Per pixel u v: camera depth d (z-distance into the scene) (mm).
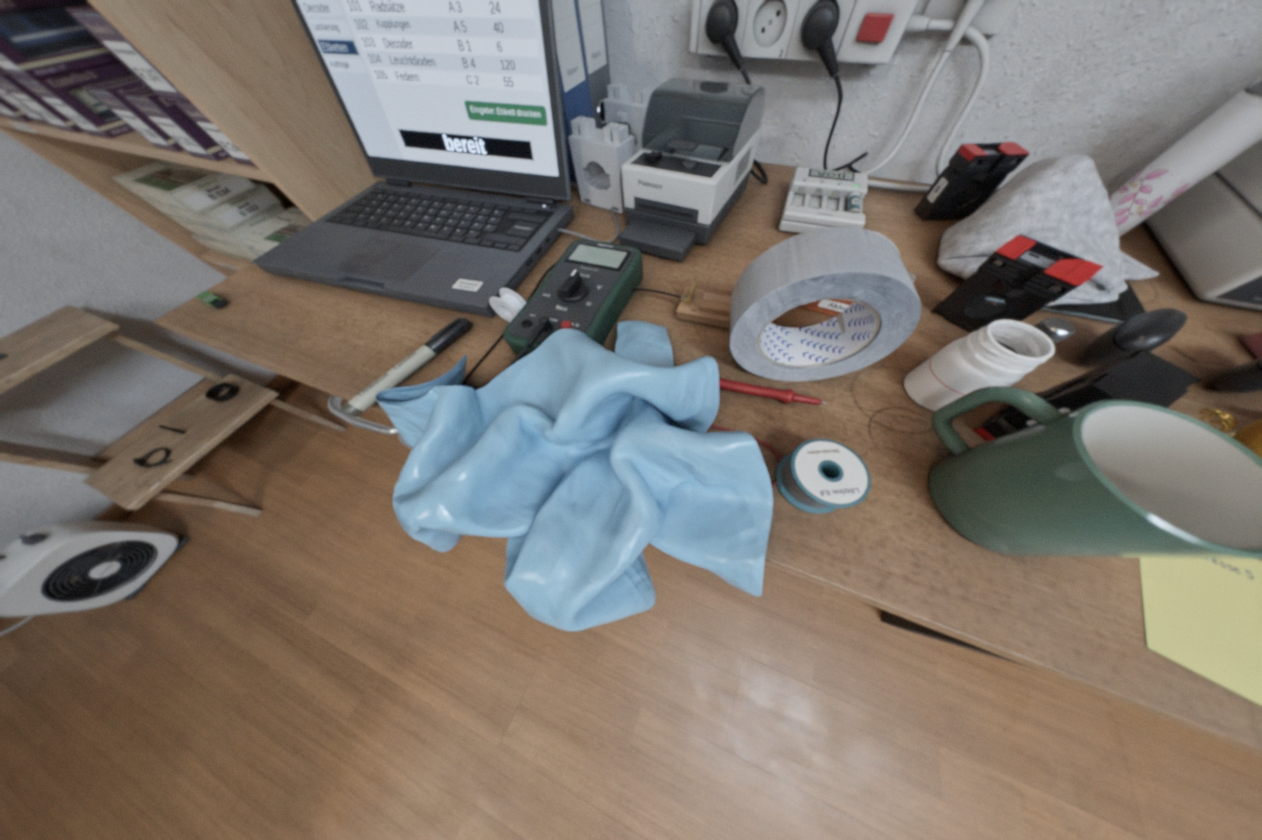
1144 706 167
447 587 852
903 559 205
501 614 816
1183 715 164
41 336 706
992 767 653
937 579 198
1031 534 171
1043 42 333
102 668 779
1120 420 165
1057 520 156
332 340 323
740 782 651
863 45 352
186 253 915
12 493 799
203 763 686
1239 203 310
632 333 296
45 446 818
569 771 666
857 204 379
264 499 993
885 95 404
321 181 495
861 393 272
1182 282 335
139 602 852
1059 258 247
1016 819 616
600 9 404
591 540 186
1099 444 181
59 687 761
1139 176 339
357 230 398
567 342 203
